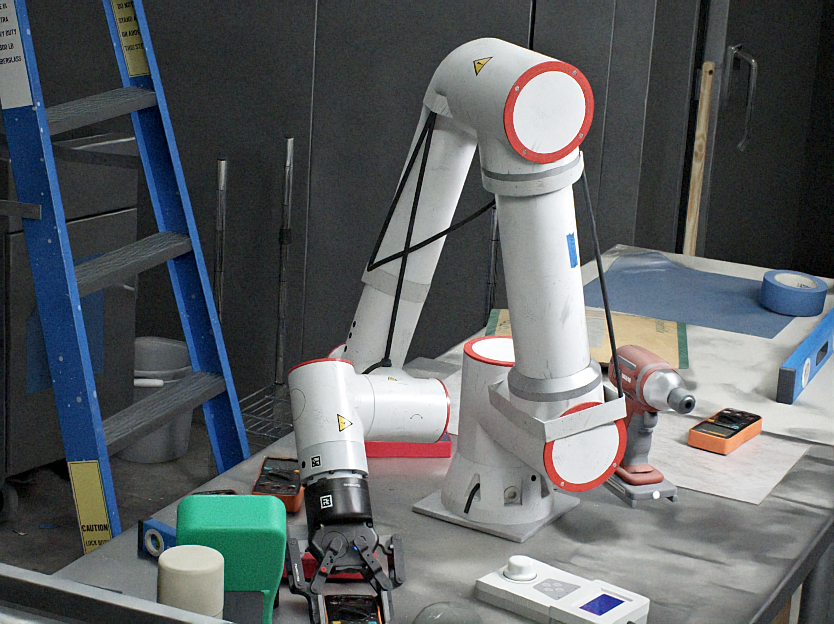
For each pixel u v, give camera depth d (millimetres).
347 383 2261
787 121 5474
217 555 1898
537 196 2232
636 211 4623
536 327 2298
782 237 5666
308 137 4972
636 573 2395
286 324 5141
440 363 3117
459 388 2999
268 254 5113
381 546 2232
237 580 2020
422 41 4762
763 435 2880
